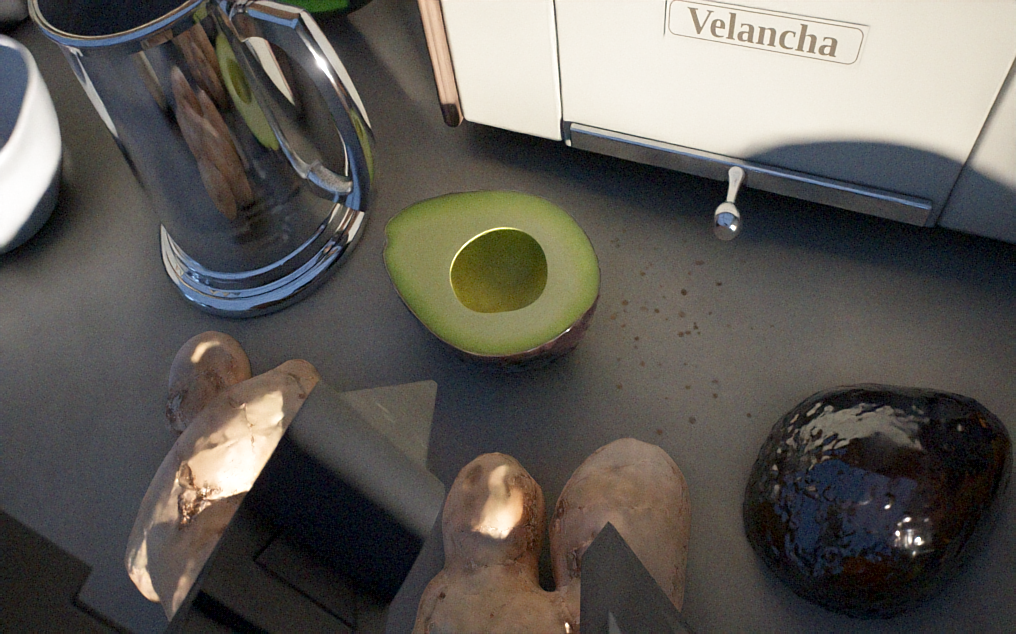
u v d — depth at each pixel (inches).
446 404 11.76
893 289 11.79
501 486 9.51
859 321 11.59
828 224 12.53
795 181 11.59
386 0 16.95
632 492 9.18
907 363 11.15
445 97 13.34
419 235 11.87
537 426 11.39
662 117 11.89
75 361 13.06
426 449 4.60
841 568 9.13
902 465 9.05
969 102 9.73
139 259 14.04
